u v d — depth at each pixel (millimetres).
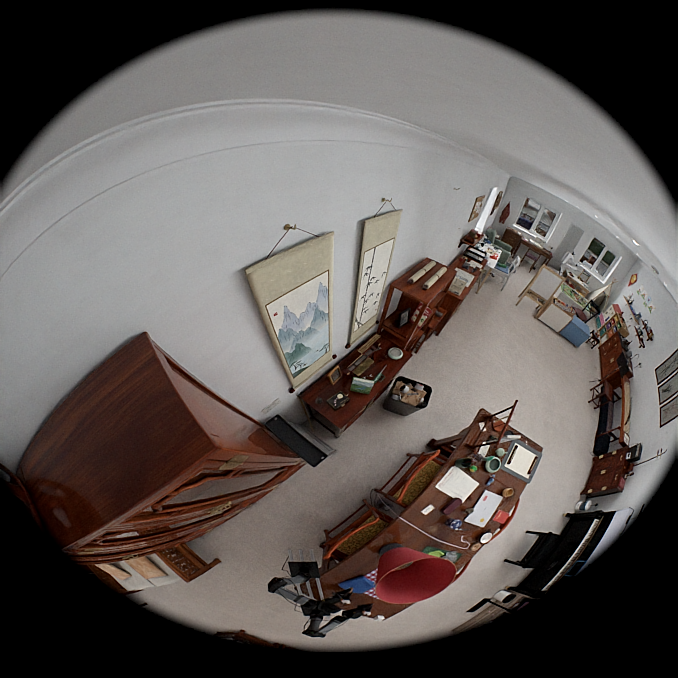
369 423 2237
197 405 449
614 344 2174
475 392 2427
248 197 450
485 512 894
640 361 1345
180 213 355
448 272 1626
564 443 1703
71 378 300
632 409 1119
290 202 550
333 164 539
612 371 1959
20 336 140
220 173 351
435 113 240
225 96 135
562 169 257
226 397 923
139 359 379
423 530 898
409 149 681
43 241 131
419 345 2691
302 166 479
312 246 715
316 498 1675
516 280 4169
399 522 968
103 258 275
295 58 55
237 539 1248
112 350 393
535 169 545
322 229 722
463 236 2608
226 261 536
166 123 139
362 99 218
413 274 1581
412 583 414
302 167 482
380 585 416
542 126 85
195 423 304
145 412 303
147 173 230
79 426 244
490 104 99
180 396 337
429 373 2638
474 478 1130
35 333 182
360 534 1116
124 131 97
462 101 126
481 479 1113
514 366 2650
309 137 396
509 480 1053
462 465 1178
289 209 566
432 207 1263
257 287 657
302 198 568
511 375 2554
